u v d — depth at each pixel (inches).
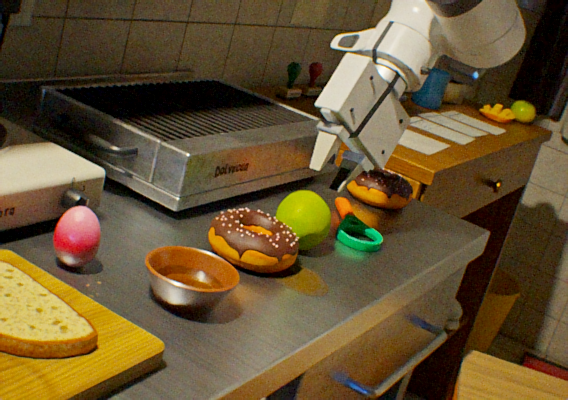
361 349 37.60
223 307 31.55
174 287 29.36
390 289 37.33
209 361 27.58
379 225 45.36
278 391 33.34
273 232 36.55
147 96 45.69
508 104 118.57
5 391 21.71
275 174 45.25
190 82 51.81
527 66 113.98
